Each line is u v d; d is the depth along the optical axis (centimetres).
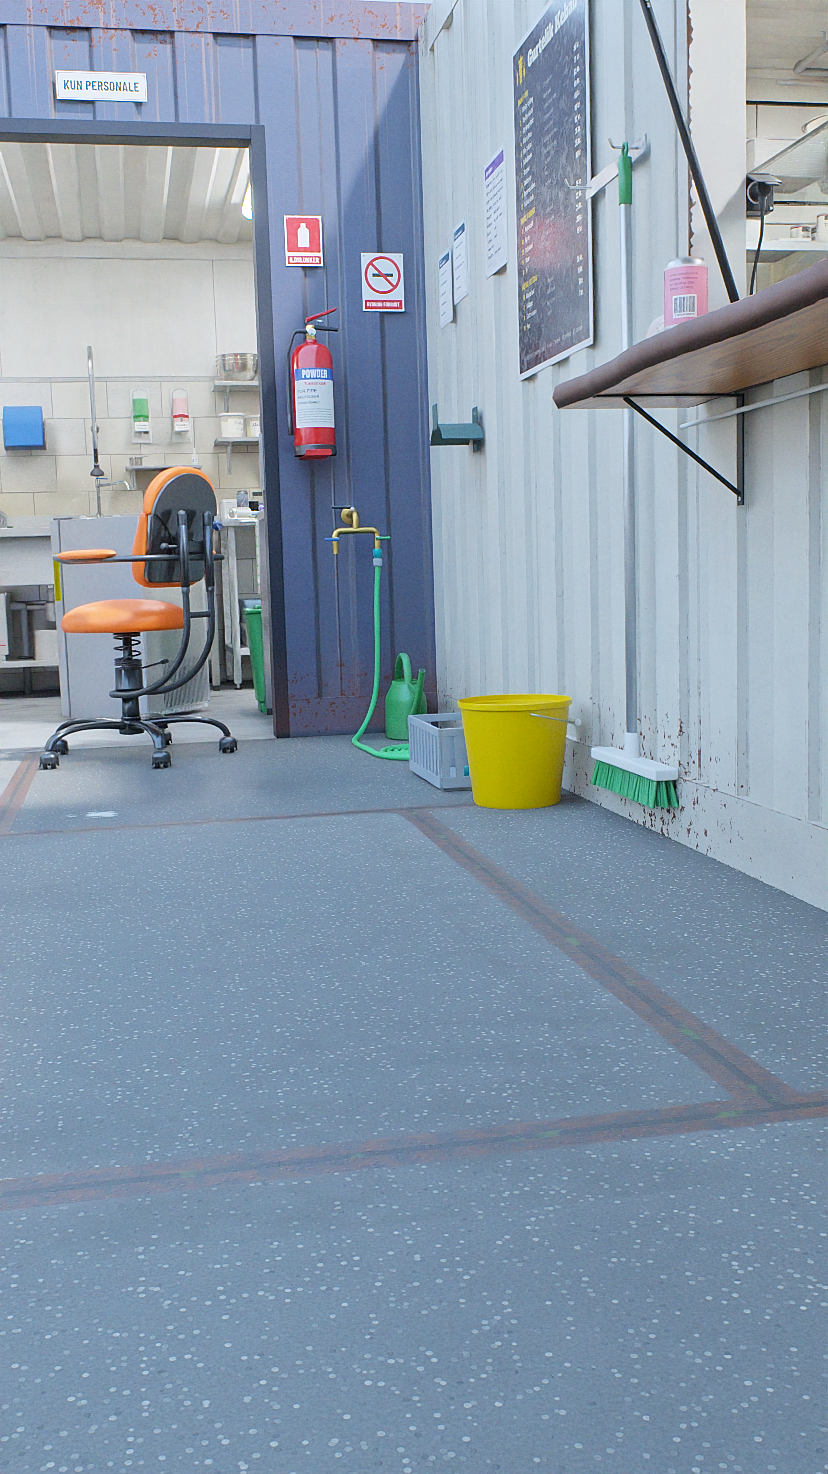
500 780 336.1
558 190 344.7
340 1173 134.4
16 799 378.4
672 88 259.7
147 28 468.4
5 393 756.8
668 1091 152.7
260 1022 181.1
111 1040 175.8
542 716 330.8
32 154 607.2
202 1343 105.2
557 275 349.1
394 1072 161.3
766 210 270.7
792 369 220.7
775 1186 128.6
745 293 271.3
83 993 196.5
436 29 459.3
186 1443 93.1
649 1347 102.7
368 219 489.7
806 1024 173.3
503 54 386.4
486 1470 89.3
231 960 211.1
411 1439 92.7
